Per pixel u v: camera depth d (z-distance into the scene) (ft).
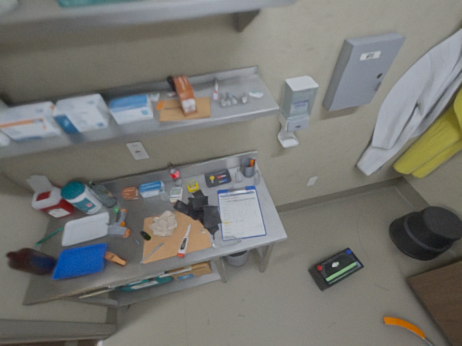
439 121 4.695
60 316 3.623
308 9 2.420
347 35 2.767
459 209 5.480
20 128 2.071
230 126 3.514
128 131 2.218
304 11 2.426
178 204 3.661
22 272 3.133
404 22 2.811
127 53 2.339
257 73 2.848
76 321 3.948
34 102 2.475
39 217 3.640
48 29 1.394
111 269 3.153
